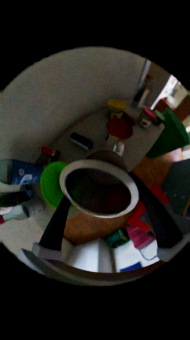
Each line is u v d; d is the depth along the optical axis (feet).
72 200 0.244
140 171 3.626
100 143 0.879
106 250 2.129
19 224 1.187
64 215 0.196
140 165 3.667
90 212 0.247
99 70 0.248
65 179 0.194
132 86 0.646
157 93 1.148
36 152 0.861
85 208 0.260
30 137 0.584
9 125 0.212
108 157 0.208
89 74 0.291
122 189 0.285
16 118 0.244
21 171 0.425
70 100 0.571
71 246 2.703
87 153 0.873
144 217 0.645
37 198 0.772
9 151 0.385
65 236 3.294
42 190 0.526
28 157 0.771
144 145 0.841
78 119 0.983
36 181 0.682
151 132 0.859
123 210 0.184
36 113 0.414
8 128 0.220
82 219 3.485
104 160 0.182
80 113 0.888
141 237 1.545
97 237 3.219
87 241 3.186
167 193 2.249
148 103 2.328
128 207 0.166
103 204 0.285
